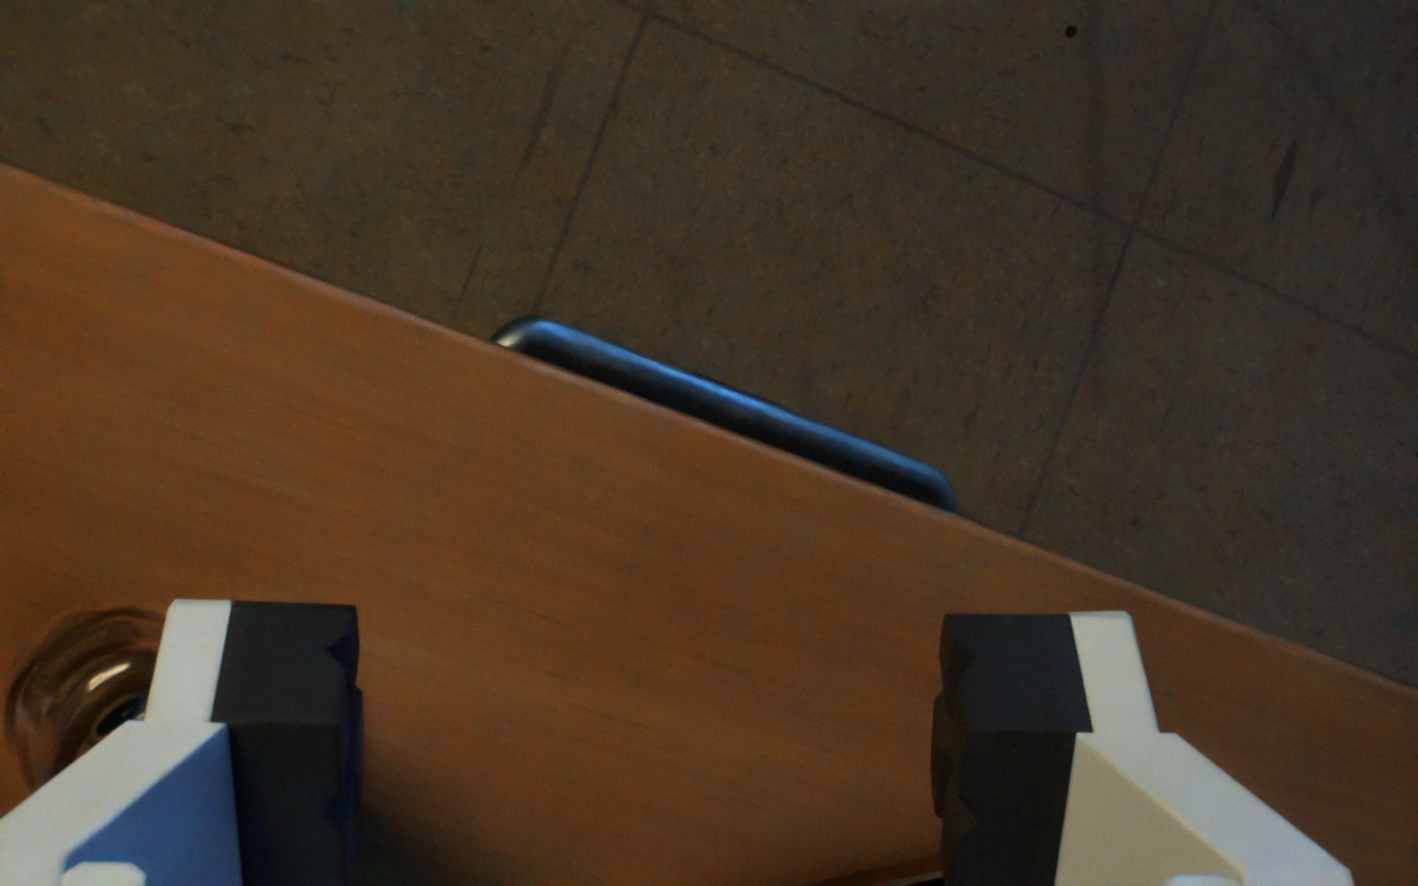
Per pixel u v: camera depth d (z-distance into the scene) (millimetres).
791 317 1428
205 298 533
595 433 570
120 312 527
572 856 584
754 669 593
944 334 1465
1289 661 649
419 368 552
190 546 540
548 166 1363
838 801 607
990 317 1474
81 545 531
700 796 593
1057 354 1494
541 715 575
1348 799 663
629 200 1382
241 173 1302
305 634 213
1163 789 199
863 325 1445
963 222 1458
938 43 1435
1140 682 211
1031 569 616
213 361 536
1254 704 647
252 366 539
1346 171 1550
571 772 580
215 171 1297
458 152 1343
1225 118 1512
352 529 552
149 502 535
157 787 197
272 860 211
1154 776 201
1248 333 1541
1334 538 1588
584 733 580
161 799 198
